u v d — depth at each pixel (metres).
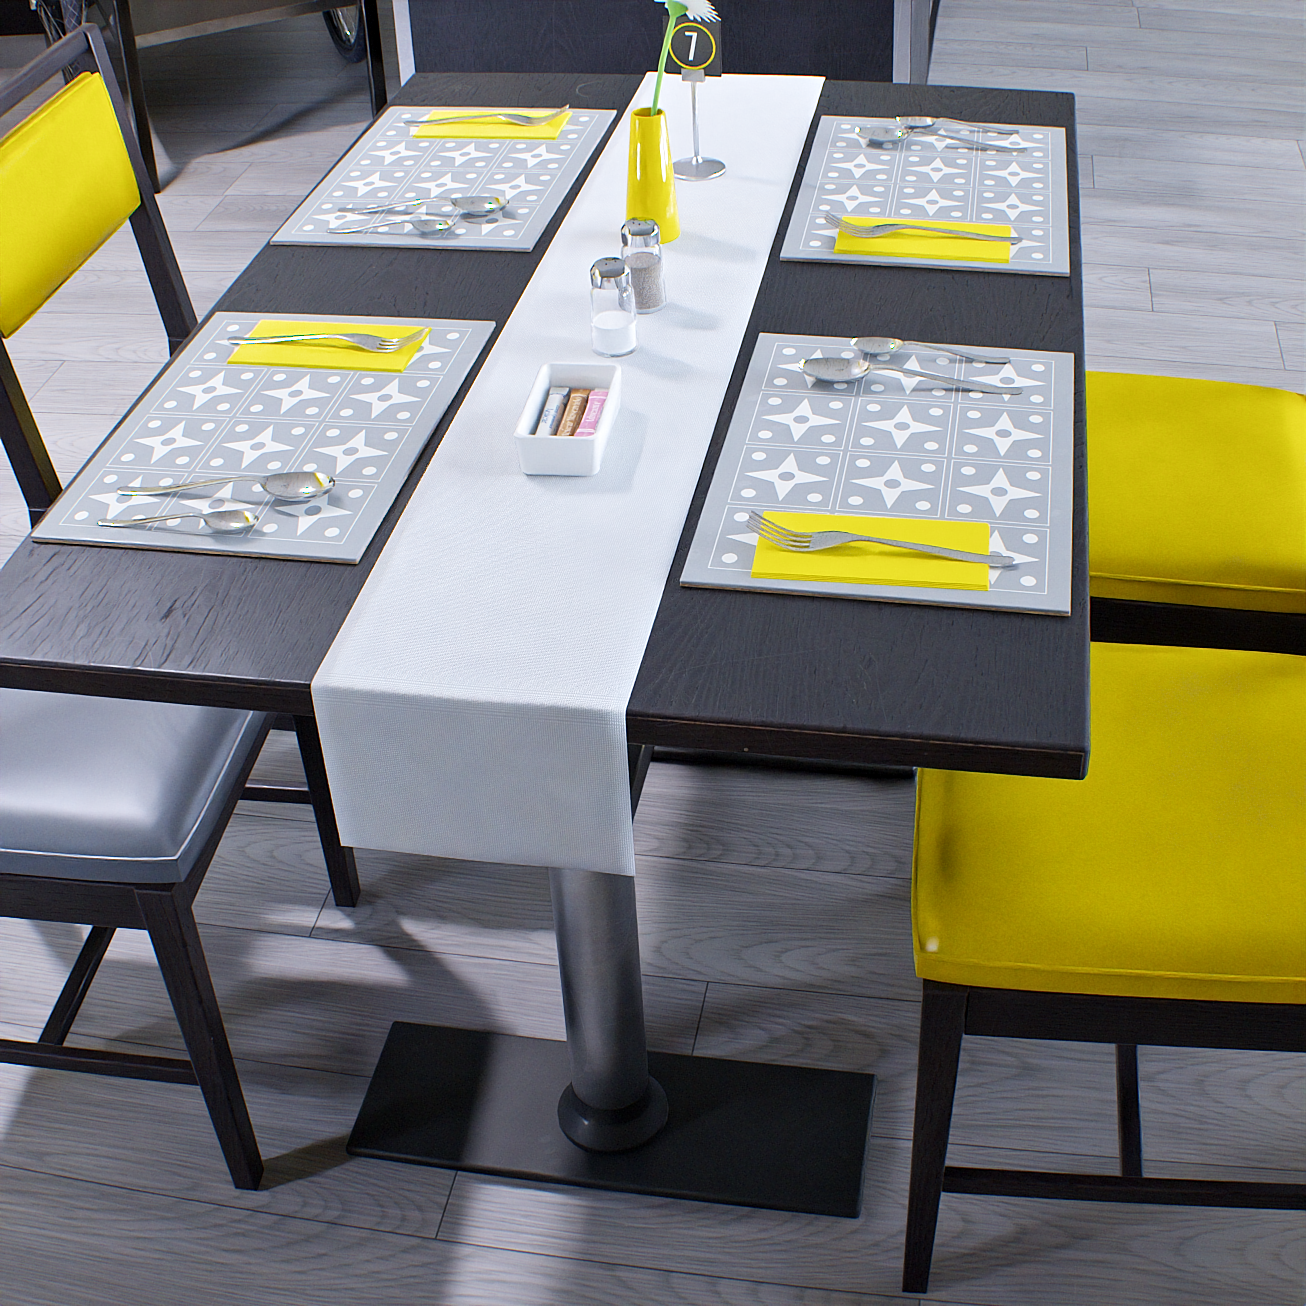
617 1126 1.805
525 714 1.200
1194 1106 1.847
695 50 1.824
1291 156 3.882
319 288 1.716
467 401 1.521
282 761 2.349
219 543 1.358
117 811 1.573
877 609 1.268
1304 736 1.589
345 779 1.263
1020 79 4.286
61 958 2.075
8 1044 1.740
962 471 1.398
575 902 1.631
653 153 1.705
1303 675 1.665
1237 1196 1.552
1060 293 1.651
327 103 4.322
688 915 2.105
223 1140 1.756
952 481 1.387
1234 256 3.463
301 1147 1.851
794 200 1.836
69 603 1.312
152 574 1.337
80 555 1.363
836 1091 1.867
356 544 1.348
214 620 1.287
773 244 1.751
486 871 2.174
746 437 1.449
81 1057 1.726
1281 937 1.402
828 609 1.270
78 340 3.354
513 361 1.574
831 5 3.253
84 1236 1.760
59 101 2.031
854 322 1.614
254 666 1.242
